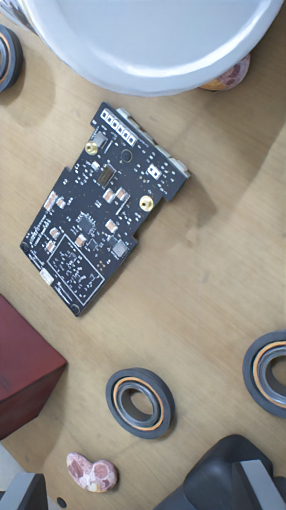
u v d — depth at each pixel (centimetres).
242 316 16.8
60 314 23.7
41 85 21.5
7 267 25.8
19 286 25.4
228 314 17.2
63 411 25.0
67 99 20.6
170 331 19.3
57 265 22.5
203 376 18.5
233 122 15.7
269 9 11.4
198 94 16.4
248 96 15.1
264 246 15.8
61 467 26.2
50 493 27.6
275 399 15.6
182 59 11.6
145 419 20.4
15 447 29.1
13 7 12.0
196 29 11.3
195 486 16.5
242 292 16.7
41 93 21.6
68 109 20.7
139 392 21.0
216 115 16.1
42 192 22.8
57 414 25.4
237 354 17.2
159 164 17.6
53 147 21.7
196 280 18.0
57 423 25.6
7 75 21.8
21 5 10.2
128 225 19.2
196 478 16.5
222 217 16.7
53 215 22.0
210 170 16.7
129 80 11.4
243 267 16.5
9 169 24.1
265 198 15.4
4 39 21.6
